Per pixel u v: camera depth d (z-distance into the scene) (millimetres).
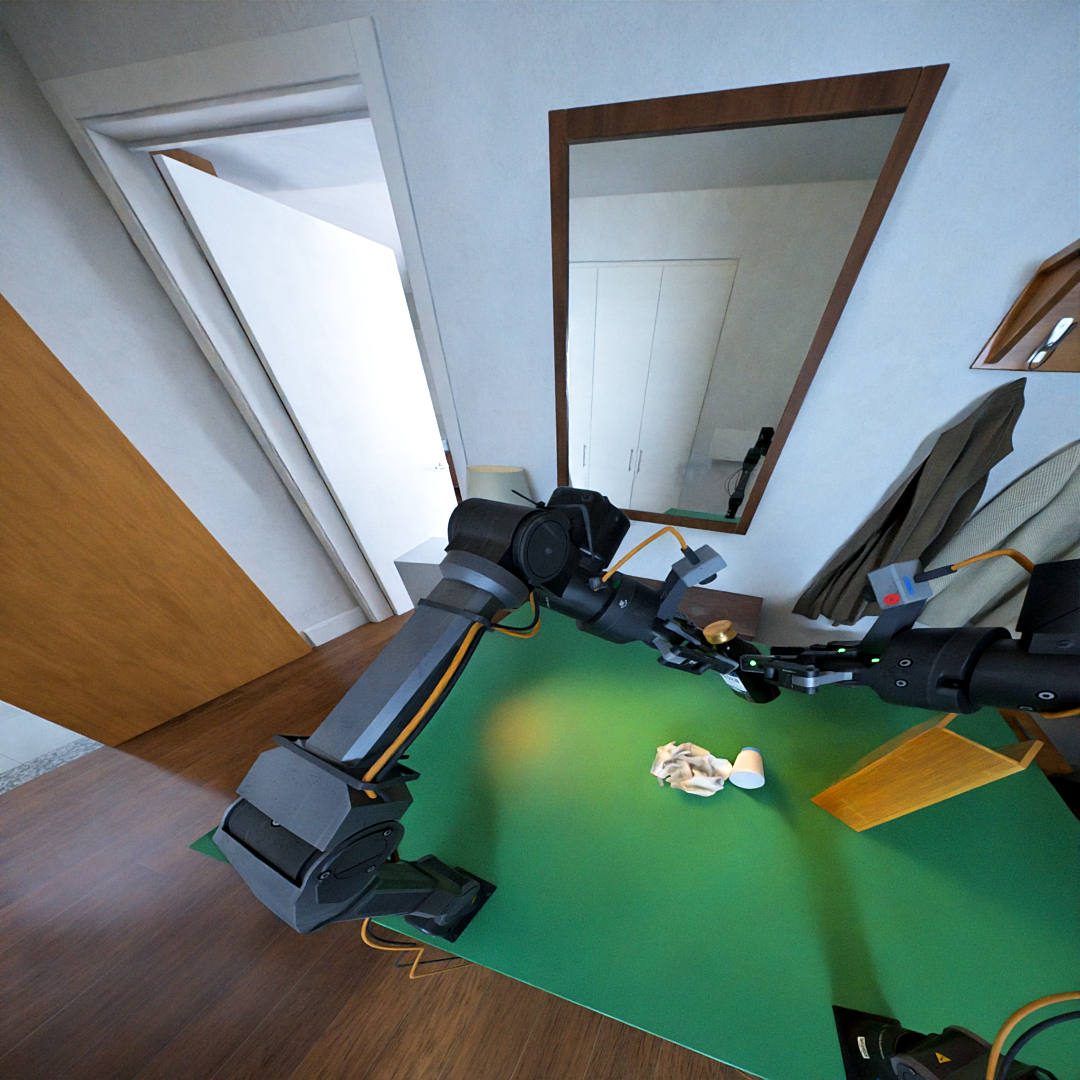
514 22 687
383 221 2609
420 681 202
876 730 852
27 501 1154
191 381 1397
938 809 686
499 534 205
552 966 464
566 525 227
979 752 431
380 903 289
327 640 2316
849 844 620
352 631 2433
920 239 730
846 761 770
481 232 915
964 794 717
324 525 1967
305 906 195
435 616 209
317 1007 953
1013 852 624
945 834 644
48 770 1472
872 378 898
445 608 207
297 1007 951
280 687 1947
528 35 693
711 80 671
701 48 651
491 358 1117
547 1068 888
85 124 993
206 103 892
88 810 1347
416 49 743
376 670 205
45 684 1334
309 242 1450
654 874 563
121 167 1066
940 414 909
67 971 984
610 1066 896
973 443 893
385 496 2168
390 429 2036
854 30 600
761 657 340
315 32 759
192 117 934
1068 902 562
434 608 211
